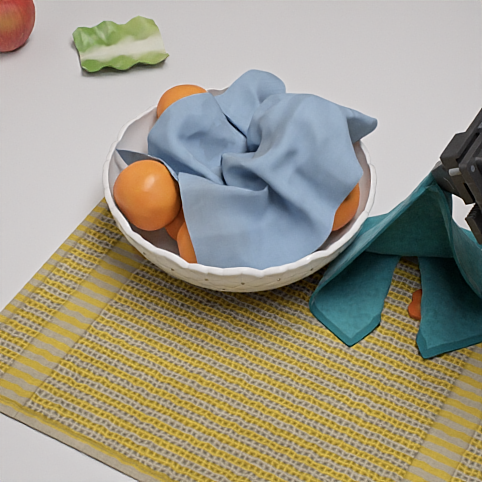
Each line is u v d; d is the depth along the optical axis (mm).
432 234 1102
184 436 1006
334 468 990
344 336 1077
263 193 1054
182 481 977
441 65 1337
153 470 983
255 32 1366
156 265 1067
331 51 1347
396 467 992
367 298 1096
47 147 1232
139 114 1149
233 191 1043
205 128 1115
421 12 1399
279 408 1027
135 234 1048
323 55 1342
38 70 1311
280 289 1114
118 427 1009
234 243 1040
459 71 1331
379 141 1253
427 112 1285
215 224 1040
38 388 1033
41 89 1291
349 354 1067
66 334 1072
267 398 1033
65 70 1312
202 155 1125
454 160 953
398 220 1083
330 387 1043
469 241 1082
